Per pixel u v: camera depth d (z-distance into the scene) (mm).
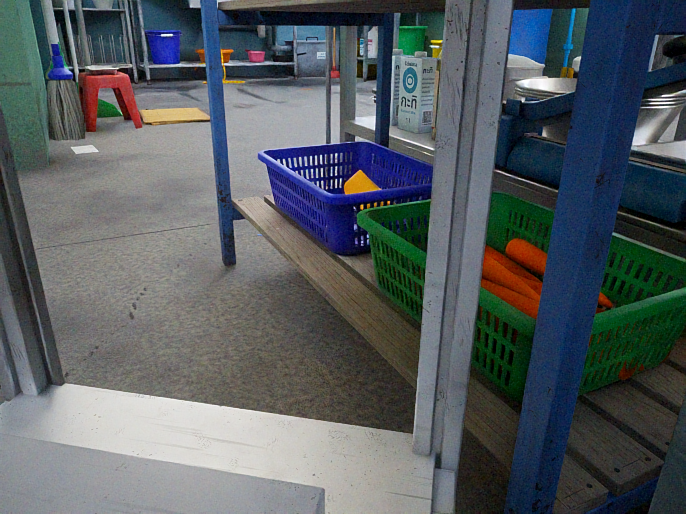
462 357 417
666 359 617
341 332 928
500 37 327
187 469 309
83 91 2562
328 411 739
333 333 925
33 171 1905
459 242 389
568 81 1386
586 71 291
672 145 968
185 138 2470
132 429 486
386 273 711
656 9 272
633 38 272
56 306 1004
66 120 1989
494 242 839
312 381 800
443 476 453
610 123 287
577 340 343
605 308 722
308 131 2657
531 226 778
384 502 414
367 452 462
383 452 462
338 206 823
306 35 5571
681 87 771
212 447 466
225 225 1144
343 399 763
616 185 307
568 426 375
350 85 1596
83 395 529
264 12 1027
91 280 1106
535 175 995
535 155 999
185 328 936
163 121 2811
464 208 379
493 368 584
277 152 1099
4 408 511
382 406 749
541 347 356
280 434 482
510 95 1453
